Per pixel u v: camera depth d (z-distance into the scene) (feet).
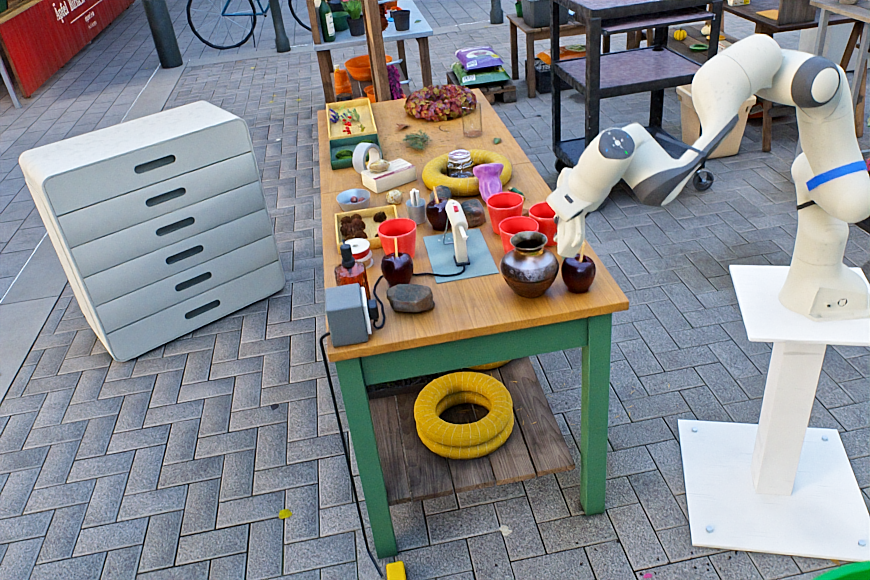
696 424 7.994
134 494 7.901
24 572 7.145
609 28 10.957
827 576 3.614
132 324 9.819
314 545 7.119
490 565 6.750
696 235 11.595
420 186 7.912
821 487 7.120
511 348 5.916
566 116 16.762
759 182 13.007
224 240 10.261
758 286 6.316
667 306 10.014
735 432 7.841
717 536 6.748
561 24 17.321
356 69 17.412
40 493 8.040
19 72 21.119
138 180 9.176
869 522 6.733
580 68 12.546
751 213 12.055
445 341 5.598
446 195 7.279
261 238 10.670
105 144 9.265
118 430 8.825
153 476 8.112
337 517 7.386
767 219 11.838
